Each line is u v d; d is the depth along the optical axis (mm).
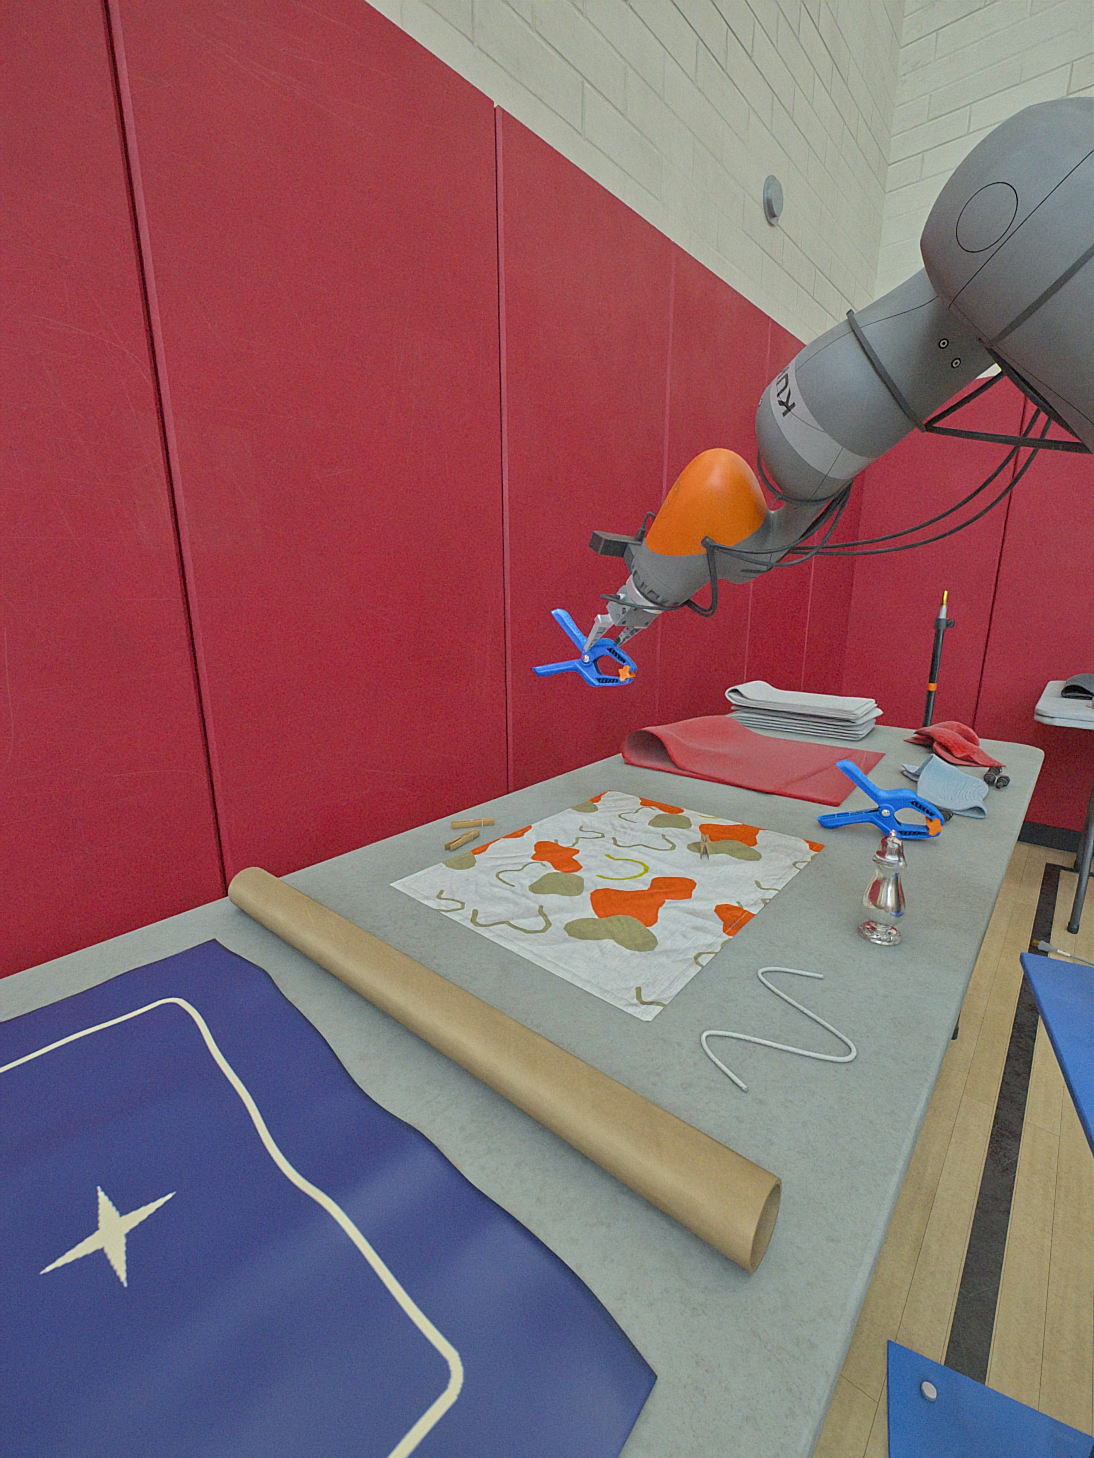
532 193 1142
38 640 703
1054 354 444
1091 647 2454
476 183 1048
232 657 865
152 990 625
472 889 828
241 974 647
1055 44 2270
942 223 451
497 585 1224
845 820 1005
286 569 903
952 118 2490
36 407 672
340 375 921
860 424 594
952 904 785
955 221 441
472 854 934
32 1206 409
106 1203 411
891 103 2574
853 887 830
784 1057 536
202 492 806
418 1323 344
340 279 899
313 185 852
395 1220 399
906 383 572
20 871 722
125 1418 305
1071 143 397
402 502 1033
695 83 1558
